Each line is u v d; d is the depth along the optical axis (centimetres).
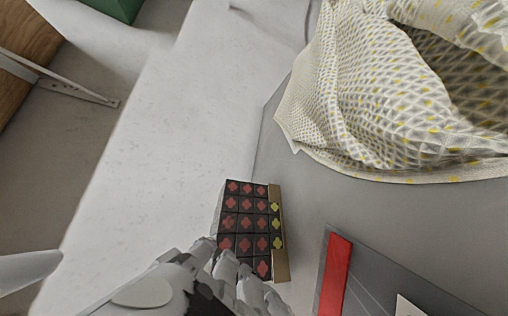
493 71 5.6
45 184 23.5
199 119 36.3
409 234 7.6
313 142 15.1
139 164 29.4
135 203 28.1
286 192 20.5
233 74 42.9
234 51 44.5
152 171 30.2
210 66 40.0
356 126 9.7
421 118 5.9
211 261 13.9
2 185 21.6
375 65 8.7
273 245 17.0
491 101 5.4
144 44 33.4
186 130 34.5
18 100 23.0
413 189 7.9
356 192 10.9
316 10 70.1
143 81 32.1
